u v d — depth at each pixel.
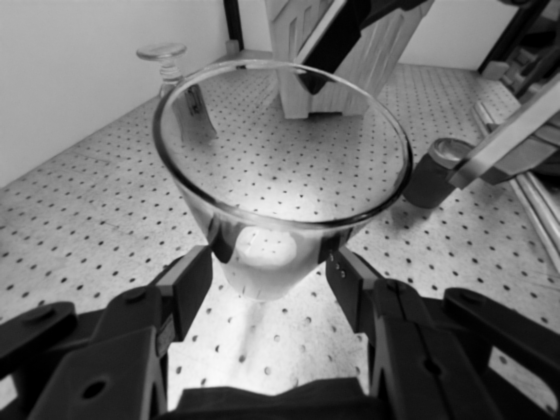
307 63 0.095
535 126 0.051
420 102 0.495
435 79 0.587
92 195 0.306
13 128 0.312
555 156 0.308
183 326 0.066
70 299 0.212
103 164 0.352
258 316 0.201
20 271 0.231
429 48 0.628
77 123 0.386
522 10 0.503
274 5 0.276
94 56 0.385
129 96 0.464
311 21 0.296
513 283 0.219
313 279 0.223
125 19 0.419
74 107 0.376
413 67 0.653
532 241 0.252
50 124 0.351
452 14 0.562
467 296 0.053
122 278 0.226
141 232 0.263
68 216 0.281
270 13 0.283
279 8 0.279
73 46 0.354
